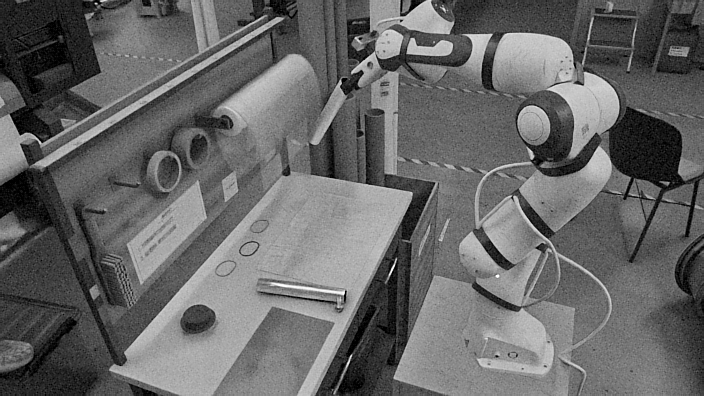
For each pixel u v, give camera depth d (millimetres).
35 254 3134
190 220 1482
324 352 1321
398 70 1160
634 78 4990
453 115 4462
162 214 1361
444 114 4484
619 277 2782
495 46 972
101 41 6623
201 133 1332
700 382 2231
